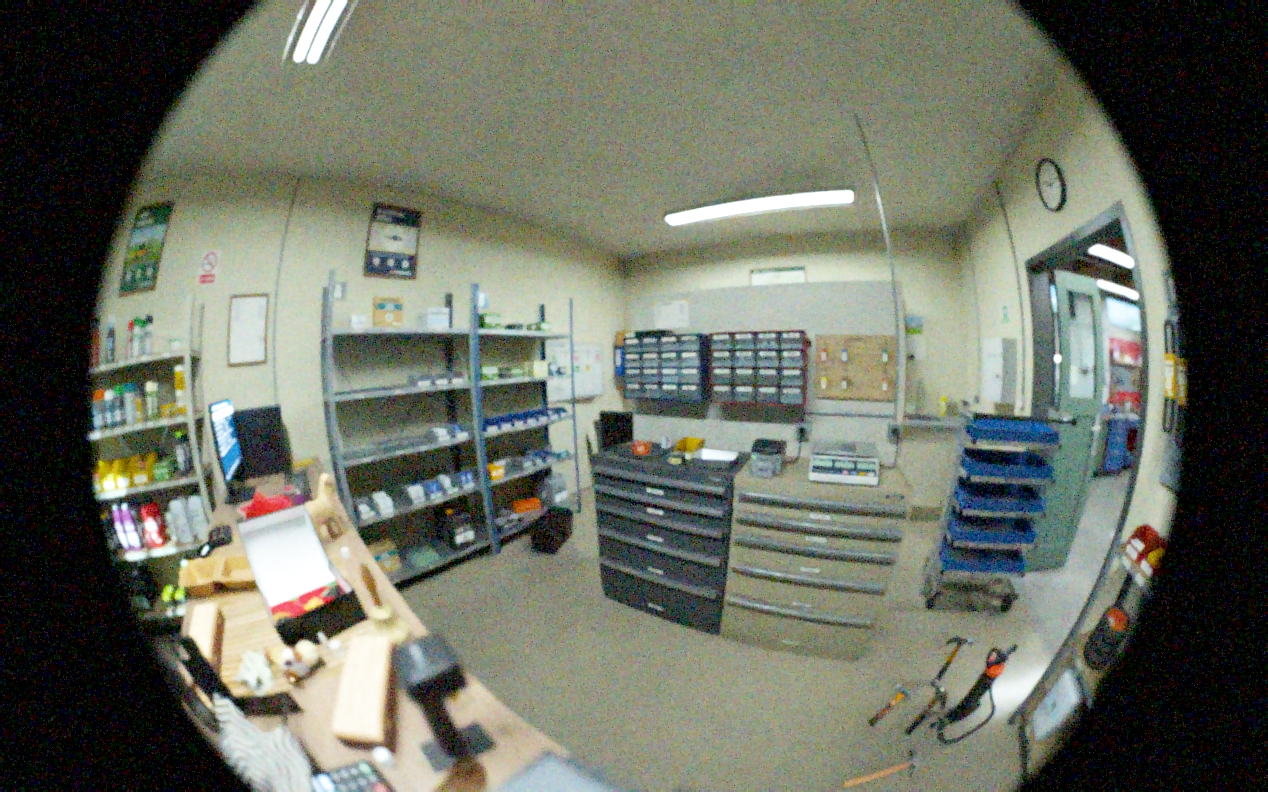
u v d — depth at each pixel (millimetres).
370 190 1567
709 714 949
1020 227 955
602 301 3905
